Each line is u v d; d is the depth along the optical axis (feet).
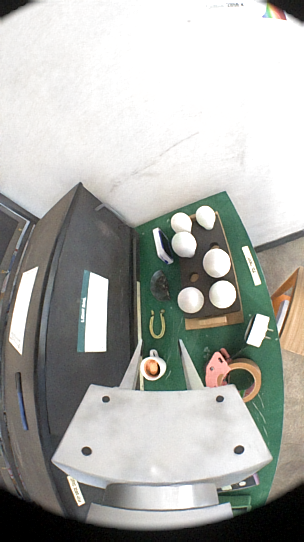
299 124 0.841
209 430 0.168
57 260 0.951
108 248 1.510
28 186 1.543
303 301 1.137
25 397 0.535
